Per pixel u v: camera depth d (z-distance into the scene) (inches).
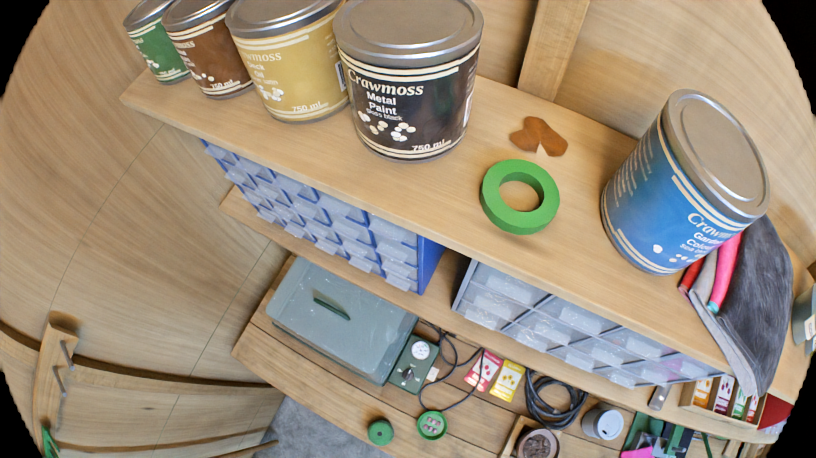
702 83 9.50
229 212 28.97
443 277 25.73
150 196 23.05
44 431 10.43
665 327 9.09
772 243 8.62
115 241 20.95
